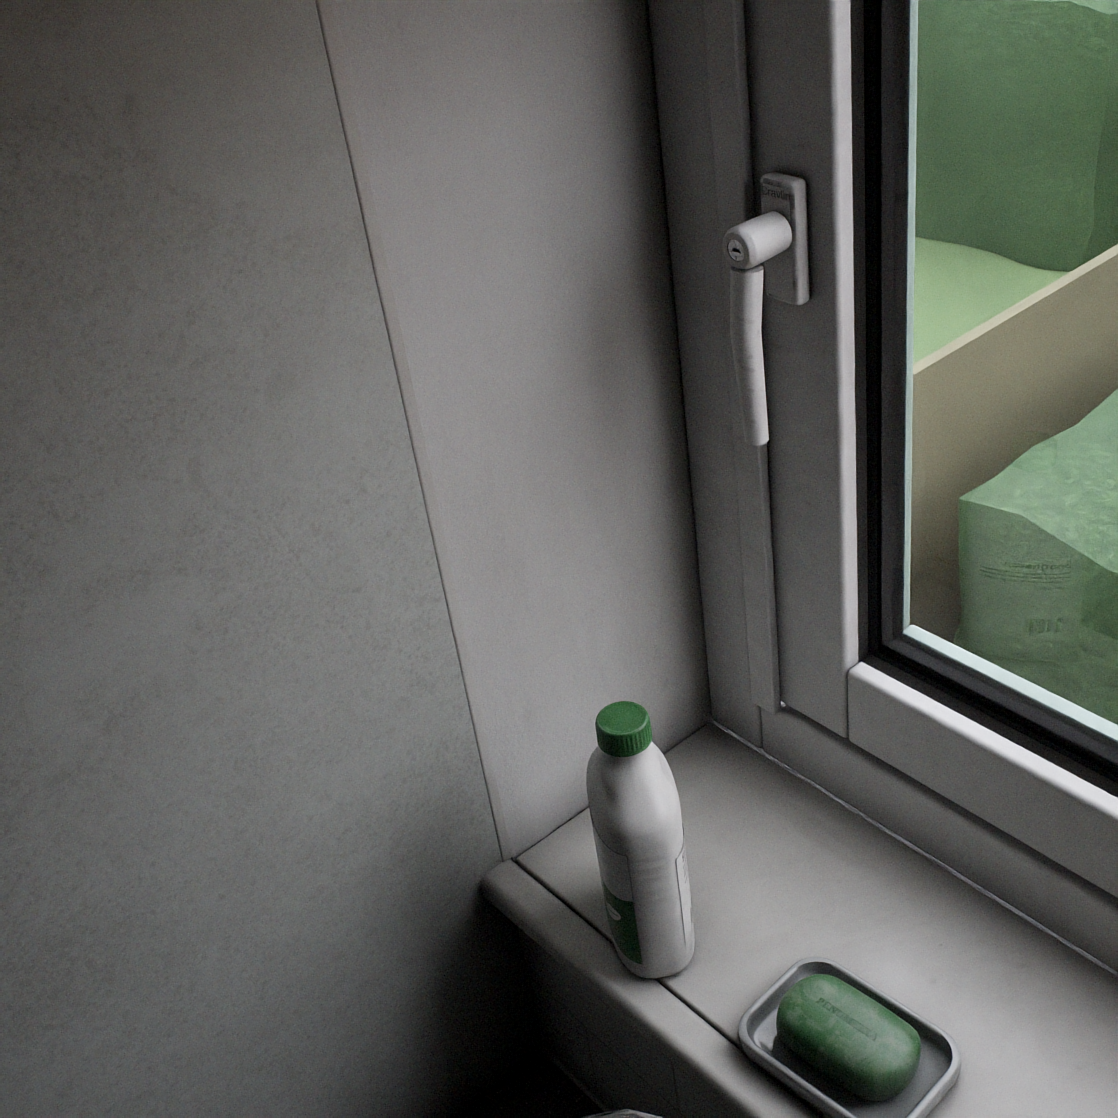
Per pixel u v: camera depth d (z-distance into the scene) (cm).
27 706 72.0
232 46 66.2
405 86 72.9
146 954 83.2
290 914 89.7
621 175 84.8
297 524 78.8
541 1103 109.5
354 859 91.7
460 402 83.1
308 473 78.1
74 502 69.6
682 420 96.5
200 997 87.3
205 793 81.7
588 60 80.0
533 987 109.0
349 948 94.5
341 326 75.9
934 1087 80.9
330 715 85.7
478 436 85.0
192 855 82.7
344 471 79.6
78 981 80.7
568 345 87.1
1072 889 87.2
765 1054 84.1
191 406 71.8
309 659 83.0
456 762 94.6
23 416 66.3
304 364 75.3
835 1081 82.1
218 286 70.3
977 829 91.8
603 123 82.4
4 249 62.9
